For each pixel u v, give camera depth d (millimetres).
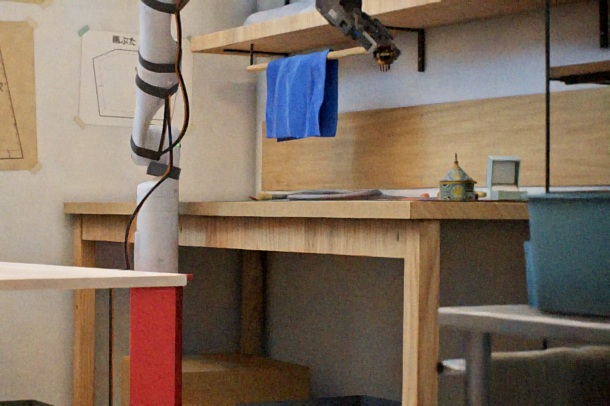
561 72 2449
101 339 3920
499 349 3141
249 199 4131
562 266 1382
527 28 3065
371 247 2585
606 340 1261
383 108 3561
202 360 3734
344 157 3713
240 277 4118
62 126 3867
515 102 3095
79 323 3811
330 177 3773
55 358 3858
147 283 1900
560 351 1620
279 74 3591
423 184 3400
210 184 4073
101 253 3920
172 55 2939
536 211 1412
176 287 3100
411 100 3454
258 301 4059
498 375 1573
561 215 1379
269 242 2917
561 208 1378
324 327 3798
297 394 3593
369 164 3608
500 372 1574
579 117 2909
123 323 3950
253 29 3656
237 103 4113
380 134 3565
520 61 3086
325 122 3450
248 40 3683
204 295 4065
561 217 1379
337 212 2630
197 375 3480
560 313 1392
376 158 3580
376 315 3579
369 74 3618
